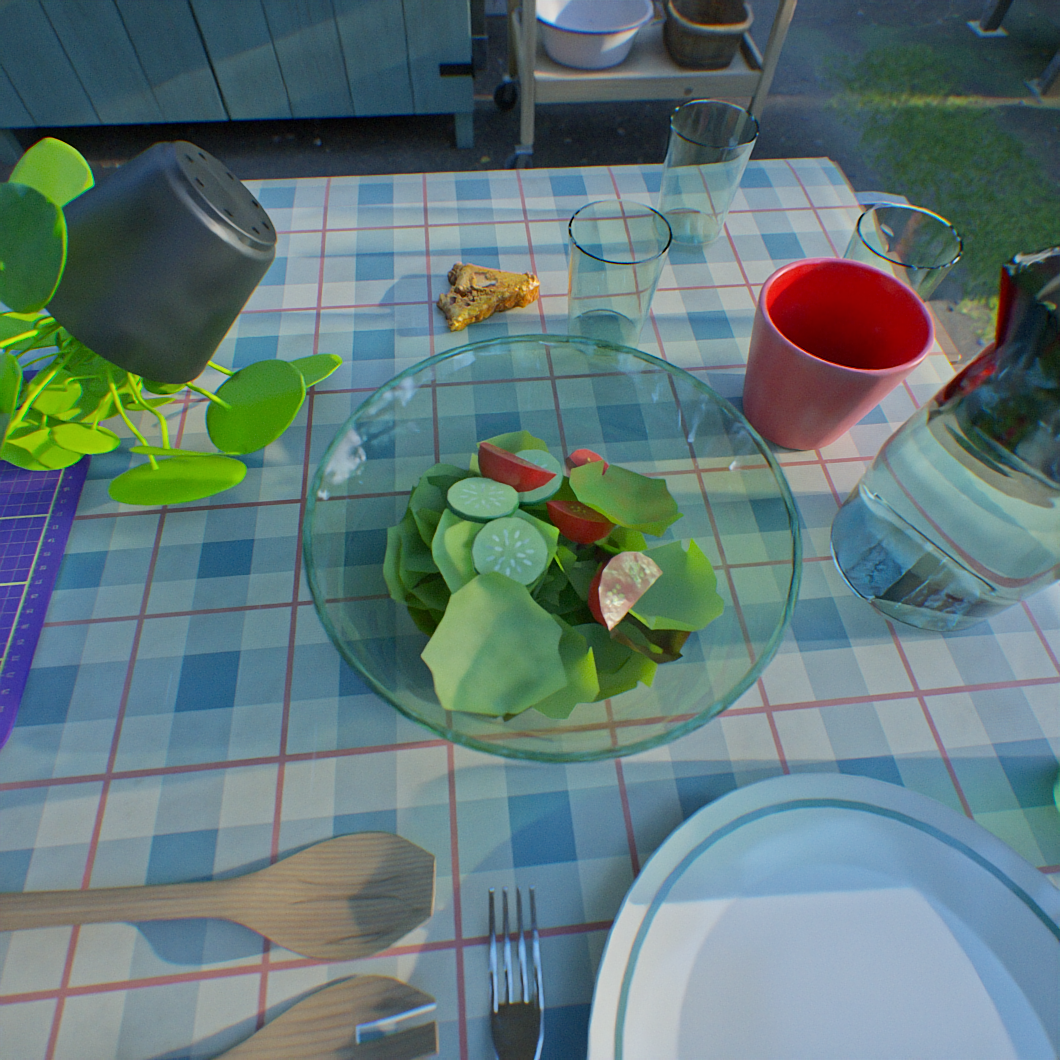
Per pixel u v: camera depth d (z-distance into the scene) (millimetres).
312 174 1912
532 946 317
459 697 326
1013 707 387
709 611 362
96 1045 298
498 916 327
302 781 358
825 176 659
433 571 378
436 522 403
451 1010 307
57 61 1678
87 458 462
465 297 537
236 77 1751
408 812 351
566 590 390
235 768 360
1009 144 2074
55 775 356
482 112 2108
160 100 1778
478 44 2176
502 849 343
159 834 343
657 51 1838
